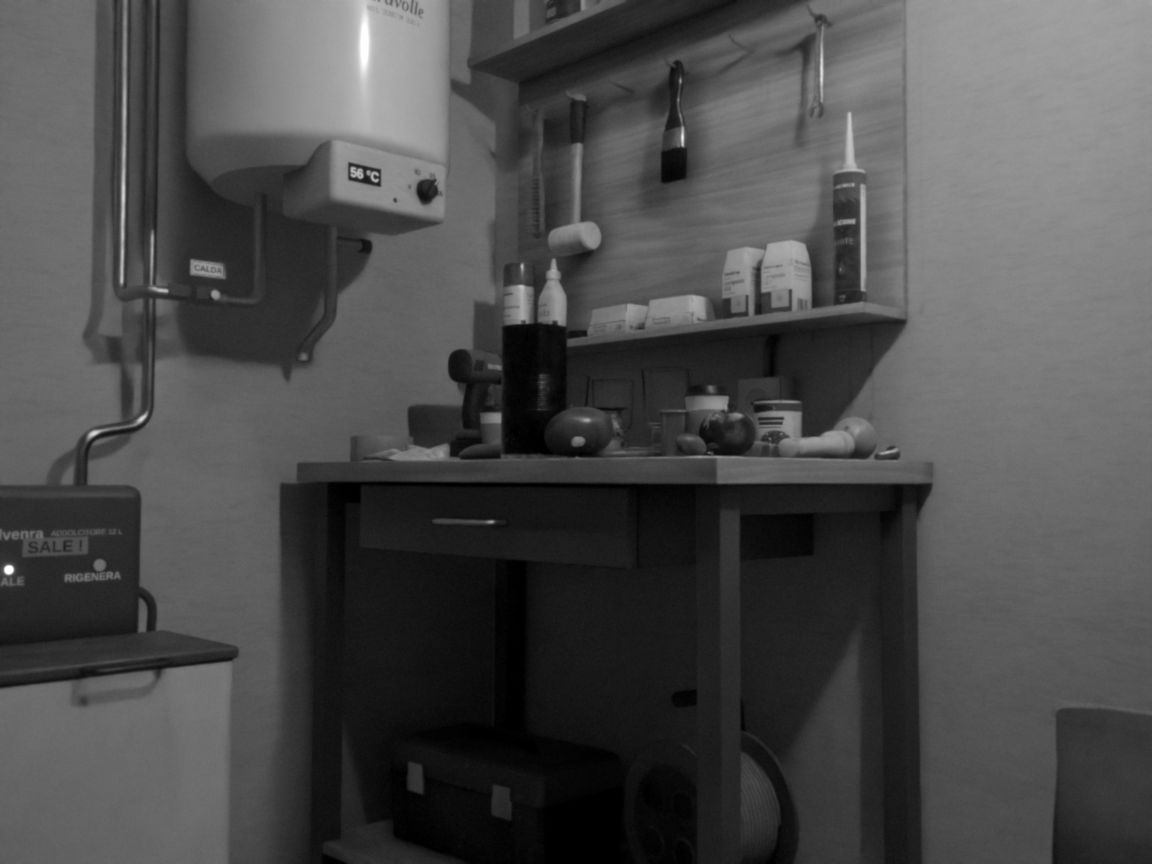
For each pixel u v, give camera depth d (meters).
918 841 1.732
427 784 2.041
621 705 2.225
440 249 2.449
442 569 2.427
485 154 2.543
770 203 1.982
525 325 1.701
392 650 2.334
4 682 1.389
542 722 2.387
